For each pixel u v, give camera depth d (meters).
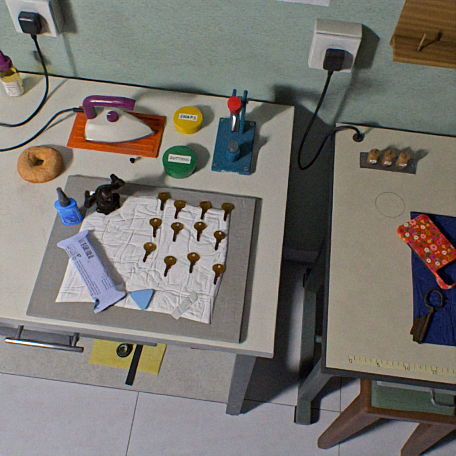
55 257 1.054
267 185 1.163
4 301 1.022
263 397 1.746
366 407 1.305
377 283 1.113
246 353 1.015
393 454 1.684
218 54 1.185
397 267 1.132
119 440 1.670
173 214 1.107
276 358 1.806
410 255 1.145
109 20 1.141
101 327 1.007
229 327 1.004
